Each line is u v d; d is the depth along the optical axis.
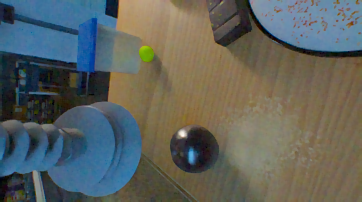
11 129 0.058
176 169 0.360
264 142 0.237
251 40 0.252
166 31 0.389
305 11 0.070
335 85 0.187
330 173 0.189
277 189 0.225
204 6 0.314
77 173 0.080
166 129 0.384
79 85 3.146
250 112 0.251
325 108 0.192
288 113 0.217
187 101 0.340
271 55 0.232
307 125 0.203
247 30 0.251
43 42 1.716
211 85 0.301
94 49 0.384
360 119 0.174
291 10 0.073
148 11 0.442
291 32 0.074
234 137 0.269
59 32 1.767
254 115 0.247
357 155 0.175
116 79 0.568
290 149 0.215
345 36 0.062
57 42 1.777
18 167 0.057
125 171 0.089
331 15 0.064
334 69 0.188
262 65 0.240
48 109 5.426
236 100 0.267
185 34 0.347
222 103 0.285
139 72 0.468
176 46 0.365
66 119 0.087
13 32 1.588
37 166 0.062
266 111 0.236
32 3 1.613
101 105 0.099
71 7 1.775
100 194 0.092
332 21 0.064
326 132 0.191
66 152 0.072
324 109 0.193
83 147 0.078
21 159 0.057
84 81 3.308
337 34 0.063
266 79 0.237
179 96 0.357
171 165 0.371
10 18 1.404
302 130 0.207
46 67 6.618
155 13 0.420
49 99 5.396
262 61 0.241
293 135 0.213
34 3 1.620
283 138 0.221
